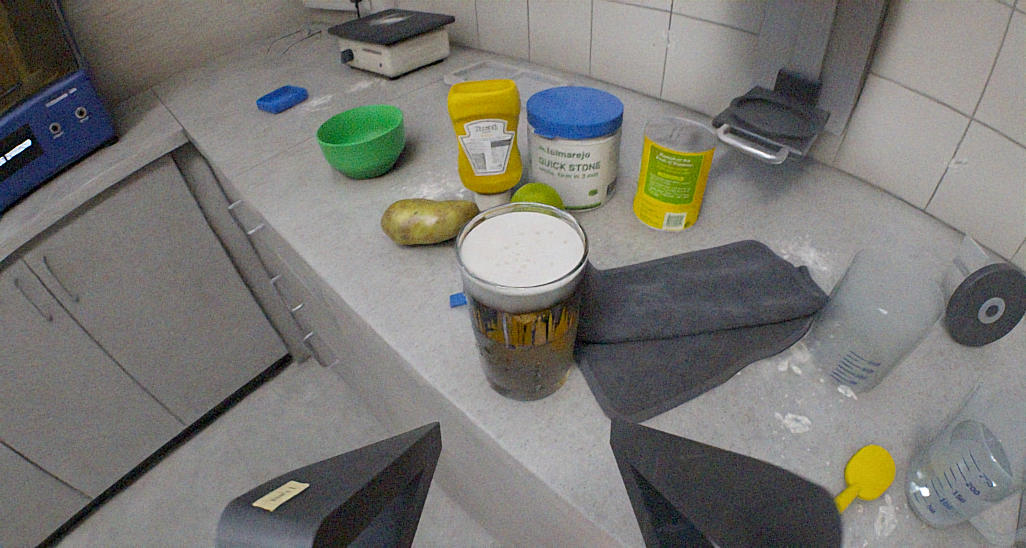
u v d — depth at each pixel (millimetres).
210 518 1084
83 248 766
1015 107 320
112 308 874
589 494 290
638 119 665
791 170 556
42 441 815
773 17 492
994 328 308
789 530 59
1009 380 297
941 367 323
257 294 1214
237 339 1203
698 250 448
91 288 814
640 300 389
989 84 335
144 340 974
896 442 283
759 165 565
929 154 441
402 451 106
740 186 531
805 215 486
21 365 723
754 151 413
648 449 104
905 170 478
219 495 1135
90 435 931
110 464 1009
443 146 631
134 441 1052
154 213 868
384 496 92
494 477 509
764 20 503
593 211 505
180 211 916
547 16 769
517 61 877
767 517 61
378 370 654
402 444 112
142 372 1001
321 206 547
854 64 449
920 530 231
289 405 1356
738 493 70
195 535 1044
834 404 316
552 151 454
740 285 400
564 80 749
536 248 276
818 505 61
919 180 468
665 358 360
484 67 850
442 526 1084
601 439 318
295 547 62
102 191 752
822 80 493
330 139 585
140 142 802
